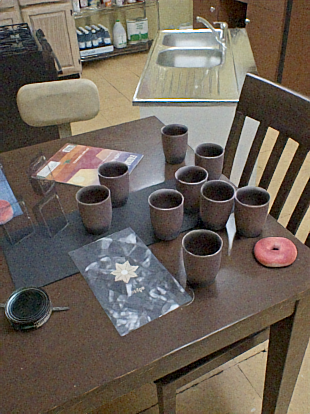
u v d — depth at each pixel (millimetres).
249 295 835
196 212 1044
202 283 842
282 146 1103
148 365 727
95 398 746
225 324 782
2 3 3256
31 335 781
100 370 717
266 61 2992
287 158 2691
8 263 931
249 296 833
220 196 1004
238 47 2156
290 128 1067
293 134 1060
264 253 892
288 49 2879
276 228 995
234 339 859
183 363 819
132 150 1326
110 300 838
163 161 1264
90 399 740
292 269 887
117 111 3381
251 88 1153
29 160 1302
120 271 901
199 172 1036
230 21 3457
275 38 2837
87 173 1219
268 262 884
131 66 4245
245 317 793
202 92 1704
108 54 4497
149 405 1434
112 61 4396
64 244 974
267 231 988
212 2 3372
